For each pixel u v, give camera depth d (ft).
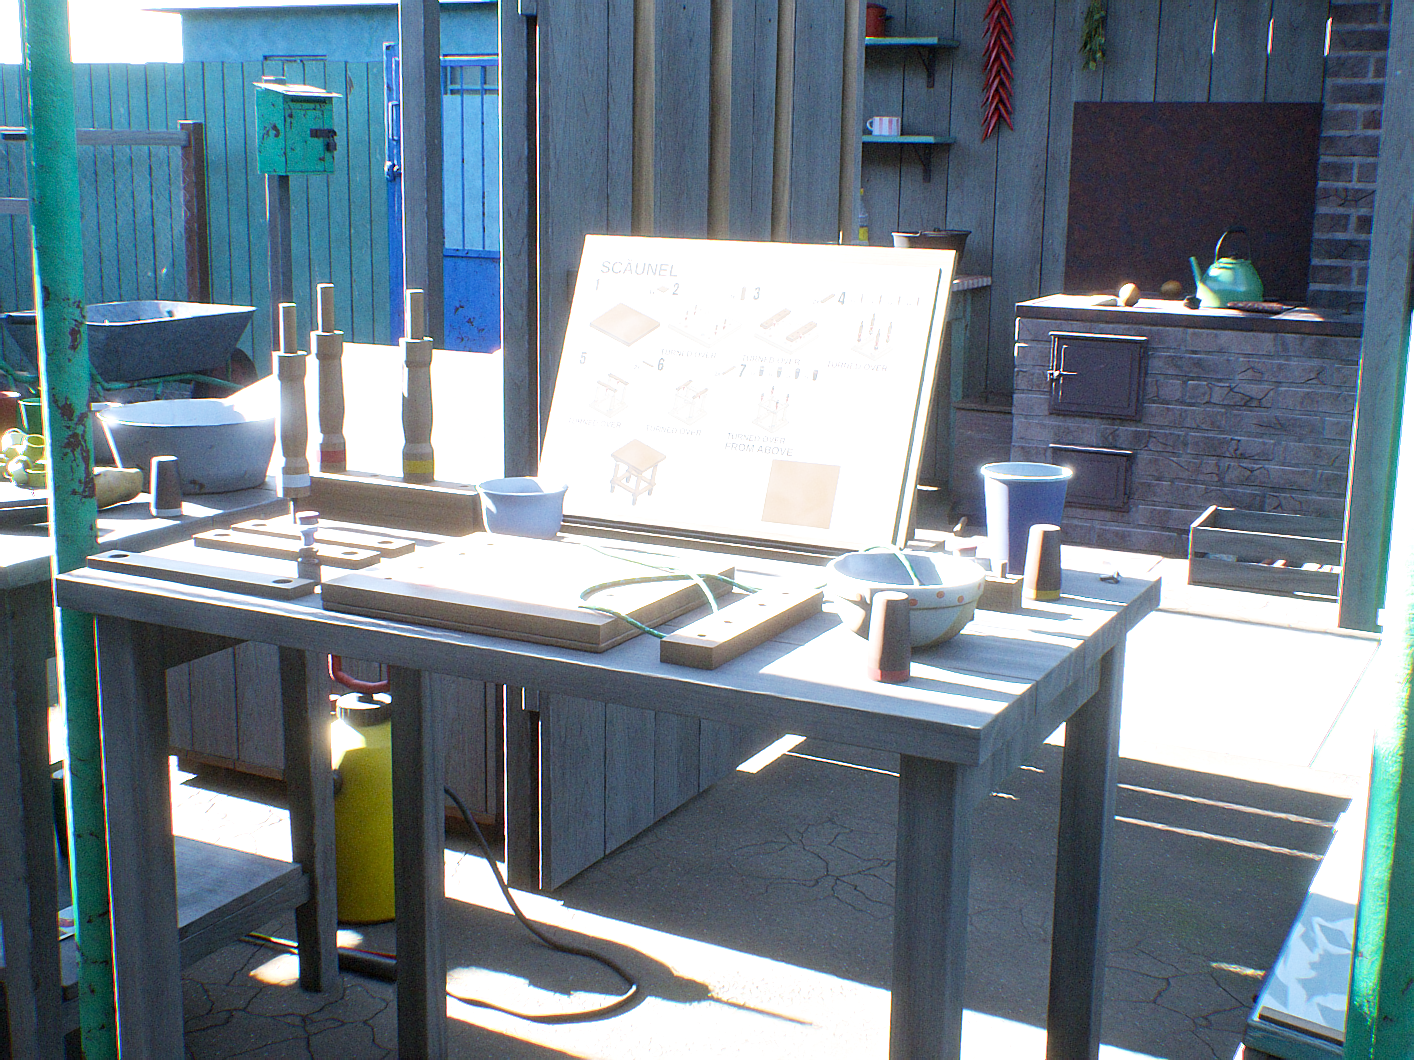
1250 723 12.660
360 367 12.198
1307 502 17.240
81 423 6.026
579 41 8.840
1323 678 13.769
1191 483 17.722
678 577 5.629
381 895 9.168
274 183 23.746
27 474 7.931
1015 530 5.911
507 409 9.155
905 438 6.191
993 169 20.425
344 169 25.065
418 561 5.818
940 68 20.496
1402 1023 4.170
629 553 5.977
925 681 4.899
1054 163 20.095
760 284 6.549
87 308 23.150
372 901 9.160
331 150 23.798
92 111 26.983
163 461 7.097
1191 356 17.489
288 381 6.605
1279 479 17.320
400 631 5.312
